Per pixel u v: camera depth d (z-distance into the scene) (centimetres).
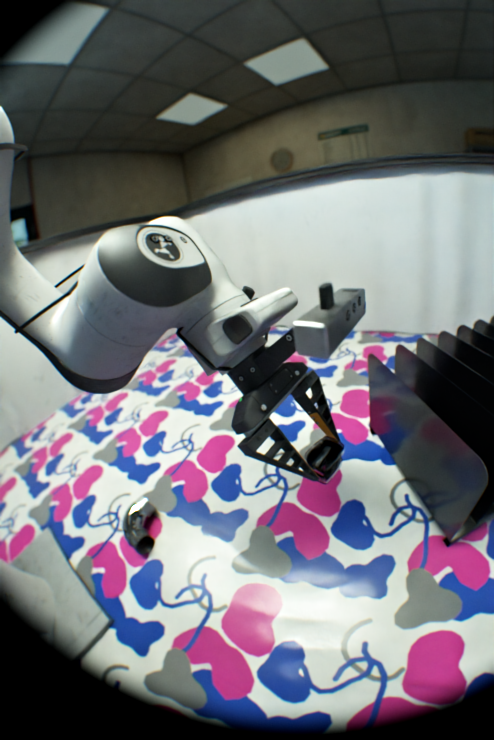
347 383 66.4
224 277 26.4
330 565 26.3
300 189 81.4
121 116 162.2
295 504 36.8
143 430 56.7
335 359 78.5
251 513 35.7
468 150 180.0
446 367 36.4
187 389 73.1
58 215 188.4
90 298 14.6
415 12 77.2
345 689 9.5
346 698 8.3
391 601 19.8
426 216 68.9
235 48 117.9
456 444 22.1
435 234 70.4
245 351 25.0
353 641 15.6
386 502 34.4
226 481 42.2
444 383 30.9
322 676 11.5
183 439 53.4
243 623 18.7
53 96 83.5
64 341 16.7
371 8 80.3
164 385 76.5
